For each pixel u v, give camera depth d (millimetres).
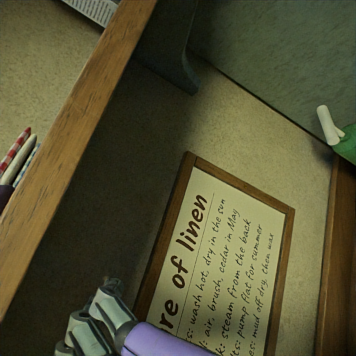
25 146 305
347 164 717
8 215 144
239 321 507
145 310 431
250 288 533
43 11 485
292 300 583
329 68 537
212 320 484
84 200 444
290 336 560
